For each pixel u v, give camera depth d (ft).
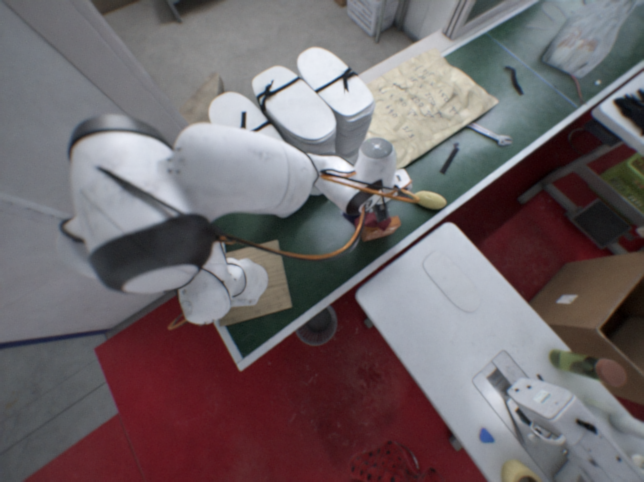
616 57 4.097
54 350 4.959
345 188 1.609
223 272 1.774
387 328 2.810
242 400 4.716
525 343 2.773
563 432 1.874
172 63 7.346
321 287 2.915
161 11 8.036
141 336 5.047
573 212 5.710
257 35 7.732
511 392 2.353
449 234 3.161
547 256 5.625
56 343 4.998
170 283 0.782
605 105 3.824
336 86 2.342
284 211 1.107
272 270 2.913
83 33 1.519
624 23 4.351
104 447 4.474
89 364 4.887
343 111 2.254
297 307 2.843
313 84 2.351
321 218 3.181
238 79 7.175
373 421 4.629
